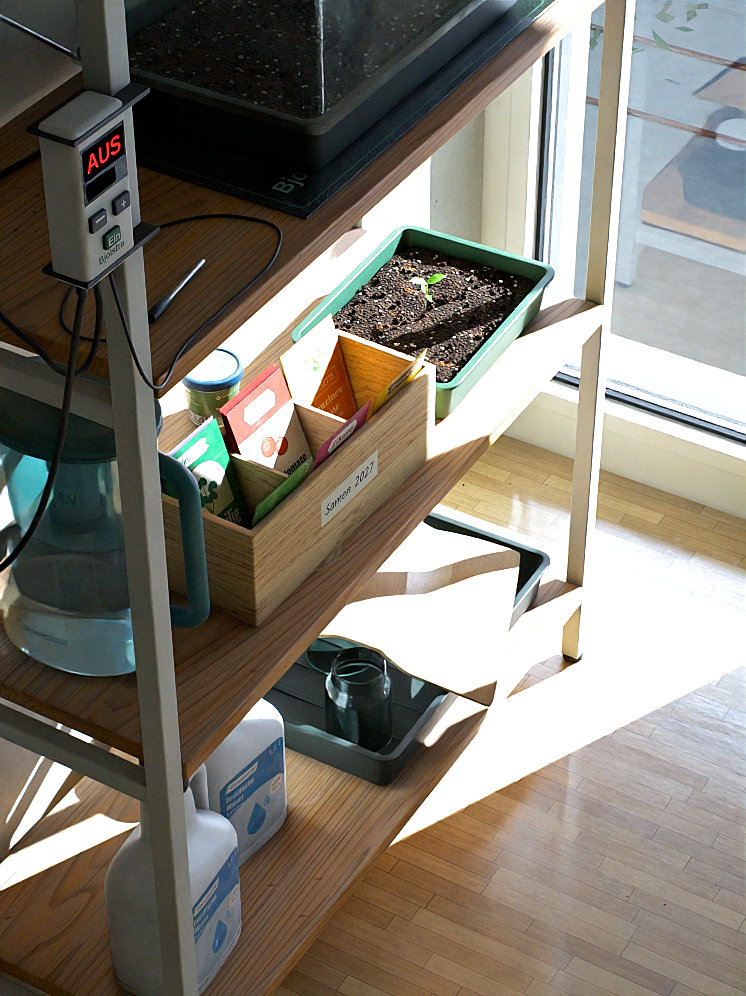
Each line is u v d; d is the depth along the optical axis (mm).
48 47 1931
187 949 1976
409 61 1879
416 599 2430
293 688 2463
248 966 2175
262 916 2222
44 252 1735
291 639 1965
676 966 2328
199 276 1710
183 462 1974
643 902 2393
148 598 1716
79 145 1415
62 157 1421
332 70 1858
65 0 1930
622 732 2585
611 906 2389
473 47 1978
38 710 1917
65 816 2323
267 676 1931
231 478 2027
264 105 1824
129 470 1645
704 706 2617
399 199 2610
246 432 2031
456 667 2398
